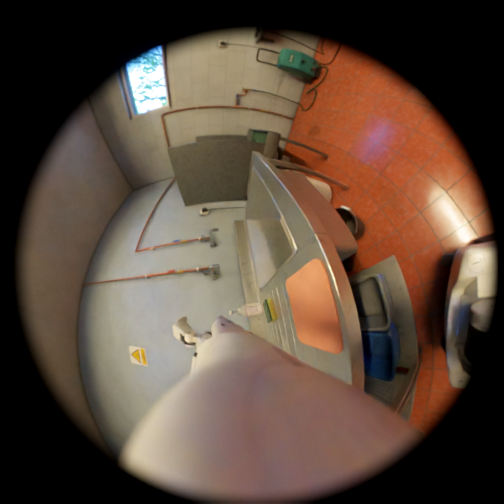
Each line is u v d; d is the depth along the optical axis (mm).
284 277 323
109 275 553
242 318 688
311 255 195
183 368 466
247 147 599
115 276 573
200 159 607
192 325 609
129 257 680
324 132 523
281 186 249
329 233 295
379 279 329
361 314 540
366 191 482
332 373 120
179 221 925
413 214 212
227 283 766
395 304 308
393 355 182
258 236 828
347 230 335
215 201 1092
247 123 814
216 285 748
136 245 741
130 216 871
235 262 839
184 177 710
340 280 145
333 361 126
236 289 760
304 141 828
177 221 922
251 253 797
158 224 877
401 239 329
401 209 279
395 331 249
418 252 228
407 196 211
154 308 588
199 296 697
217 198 1061
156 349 471
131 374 303
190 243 845
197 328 608
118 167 578
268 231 865
